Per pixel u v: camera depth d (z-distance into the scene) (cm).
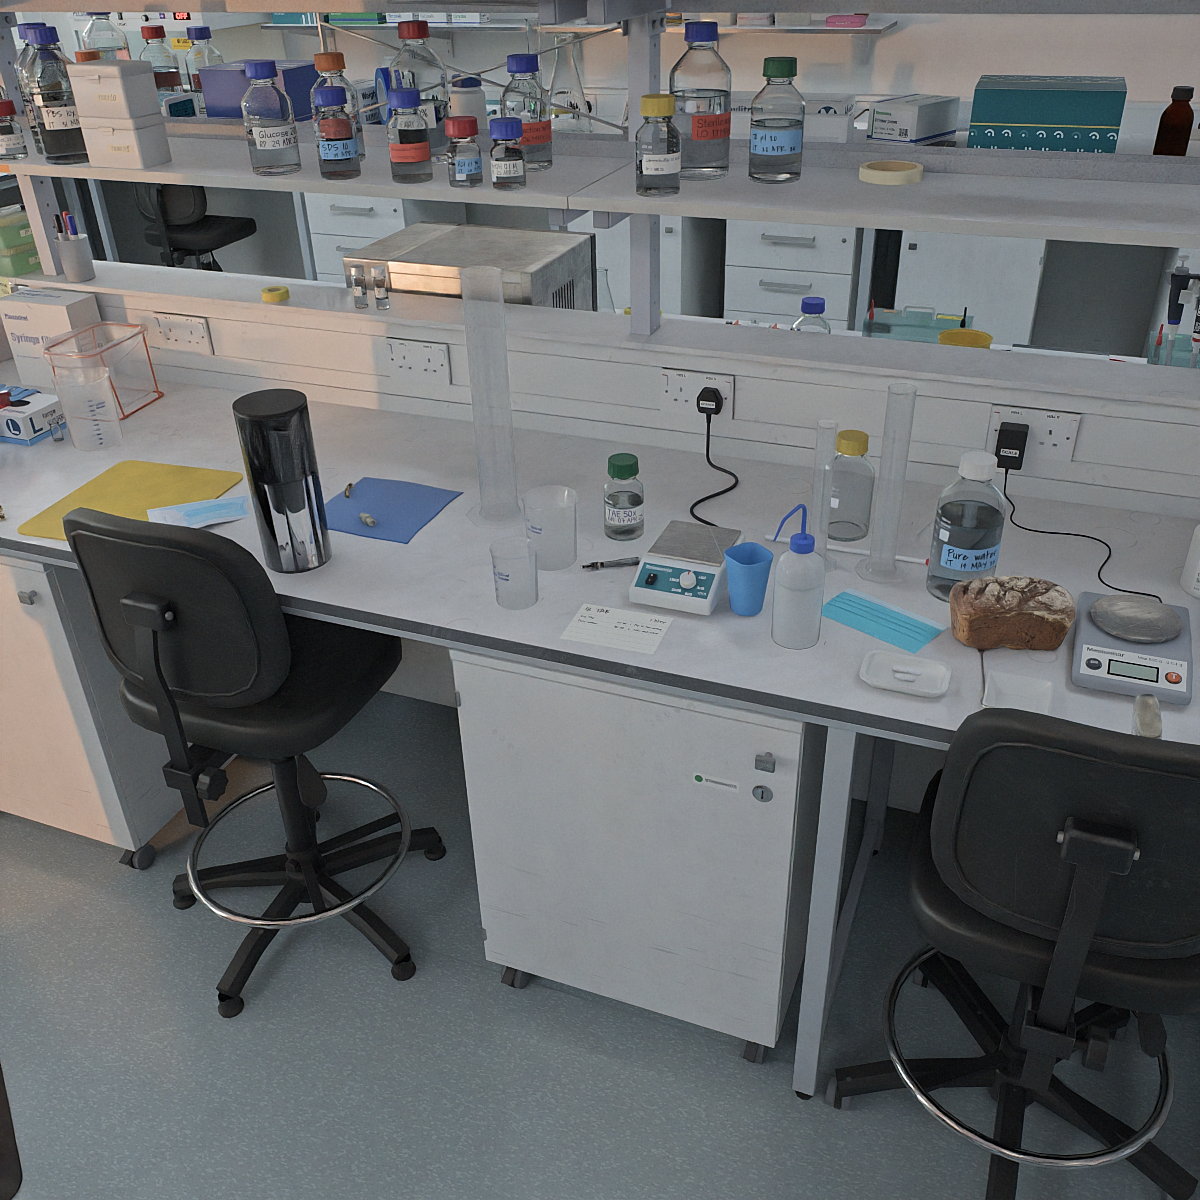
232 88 249.7
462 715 191.0
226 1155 198.6
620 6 172.3
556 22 171.3
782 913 186.1
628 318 231.1
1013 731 135.4
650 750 179.1
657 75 201.3
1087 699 155.2
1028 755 136.7
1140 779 131.2
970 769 143.7
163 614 181.4
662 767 179.9
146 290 258.1
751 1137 198.9
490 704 187.2
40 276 270.8
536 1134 200.4
